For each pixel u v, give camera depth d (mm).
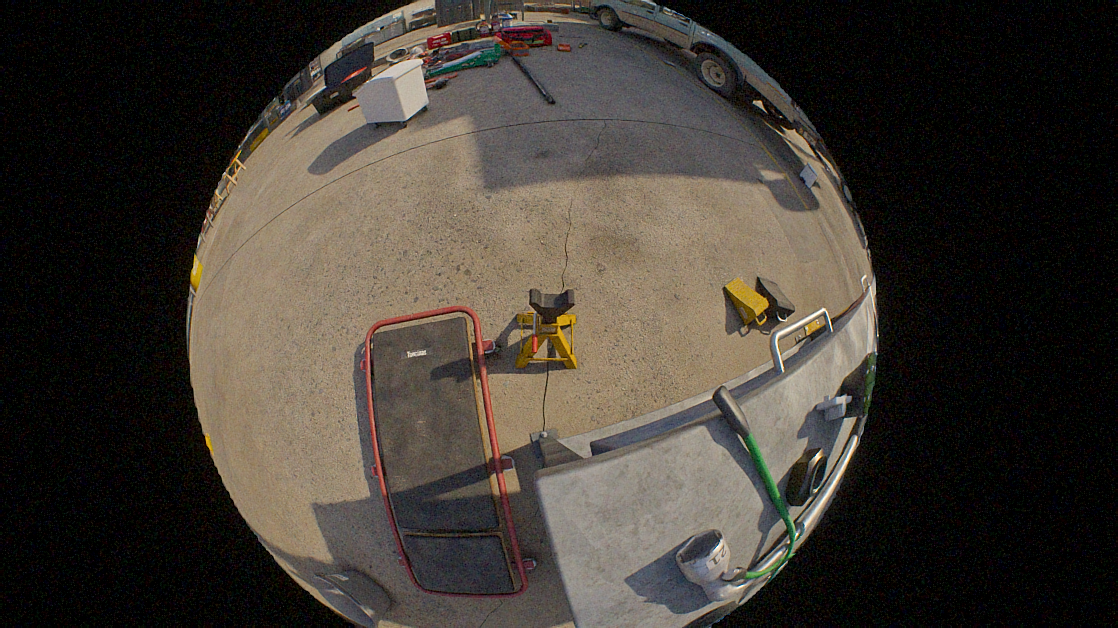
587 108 1442
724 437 134
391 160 1304
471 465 766
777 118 1859
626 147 1307
